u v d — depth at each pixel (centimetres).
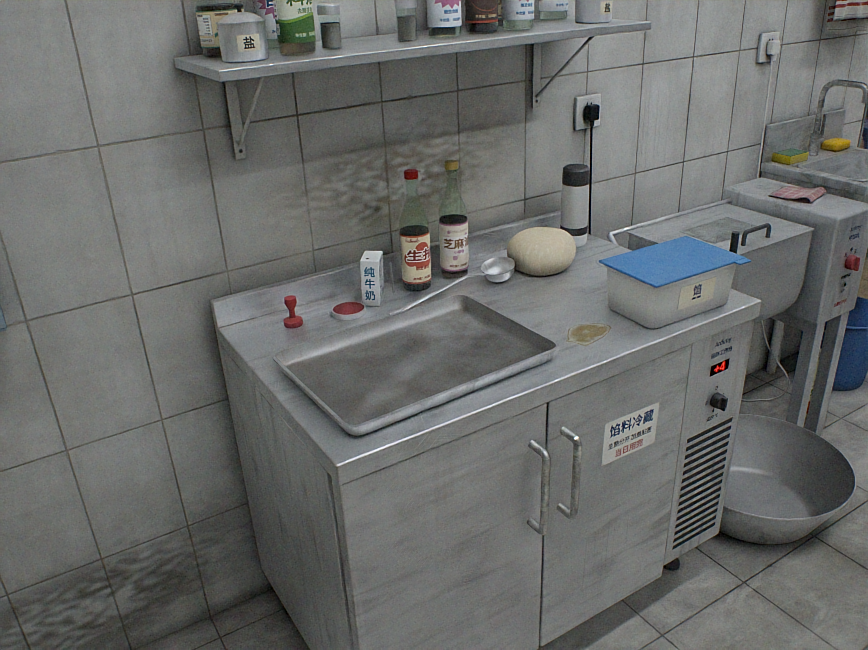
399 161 174.0
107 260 147.4
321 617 150.5
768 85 229.2
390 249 181.4
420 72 168.6
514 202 196.4
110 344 153.7
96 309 149.7
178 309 158.8
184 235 153.8
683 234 202.4
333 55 129.4
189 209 152.4
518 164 192.6
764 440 234.0
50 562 163.8
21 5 124.6
